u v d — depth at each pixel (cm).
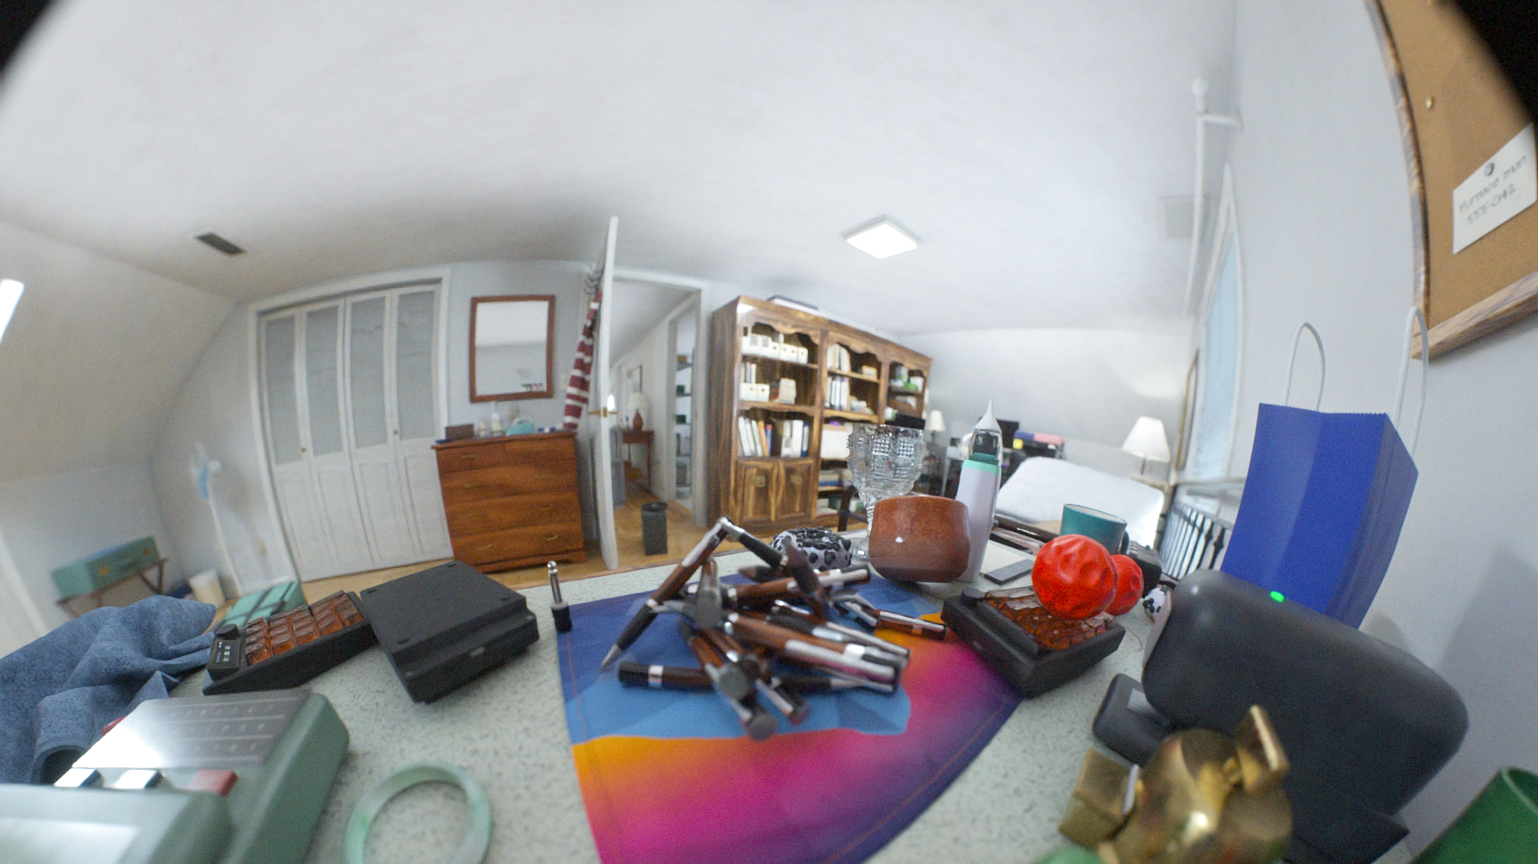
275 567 118.5
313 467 128.5
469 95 36.8
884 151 82.6
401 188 62.1
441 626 14.9
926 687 18.5
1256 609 5.8
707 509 297.7
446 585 19.6
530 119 56.6
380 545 172.9
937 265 171.4
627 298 271.6
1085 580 16.2
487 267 155.0
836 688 17.8
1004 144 59.5
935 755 13.7
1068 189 66.4
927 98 51.2
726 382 238.5
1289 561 6.5
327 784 6.4
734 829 10.7
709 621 15.1
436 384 167.7
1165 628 10.2
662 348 353.8
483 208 99.6
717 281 241.3
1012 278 157.7
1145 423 169.1
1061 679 16.6
